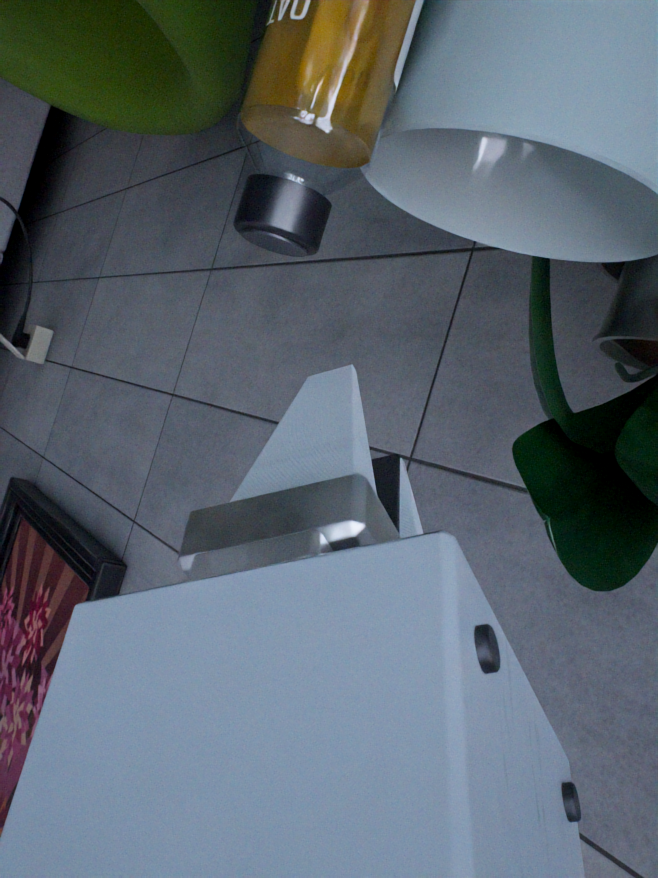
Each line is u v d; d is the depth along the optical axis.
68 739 0.107
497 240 0.387
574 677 0.556
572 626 0.568
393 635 0.098
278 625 0.106
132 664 0.112
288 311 1.029
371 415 0.826
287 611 0.107
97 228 1.901
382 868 0.081
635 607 0.533
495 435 0.677
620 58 0.269
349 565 0.108
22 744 1.381
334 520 0.120
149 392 1.351
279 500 0.127
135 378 1.424
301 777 0.091
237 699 0.101
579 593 0.570
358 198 0.960
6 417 2.157
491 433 0.681
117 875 0.092
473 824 0.083
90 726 0.107
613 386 0.593
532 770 0.118
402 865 0.080
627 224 0.354
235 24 0.966
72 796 0.101
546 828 0.117
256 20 1.397
